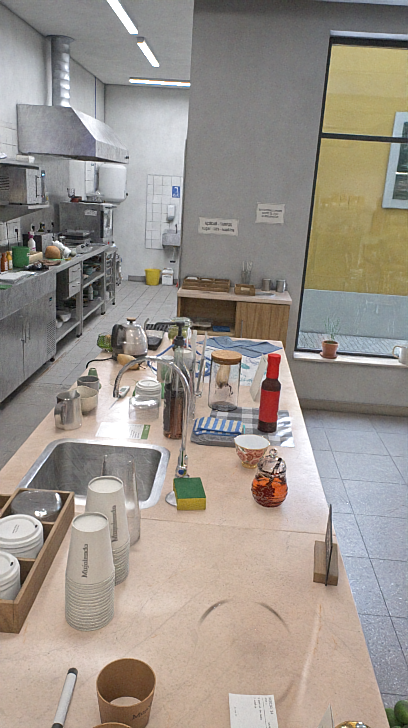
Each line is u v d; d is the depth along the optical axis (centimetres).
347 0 372.5
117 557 102.1
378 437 423.1
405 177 664.2
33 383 485.6
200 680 85.0
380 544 292.6
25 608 93.7
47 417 173.8
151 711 79.5
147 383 187.5
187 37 599.1
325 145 662.9
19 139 584.5
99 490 100.5
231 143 415.5
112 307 795.3
